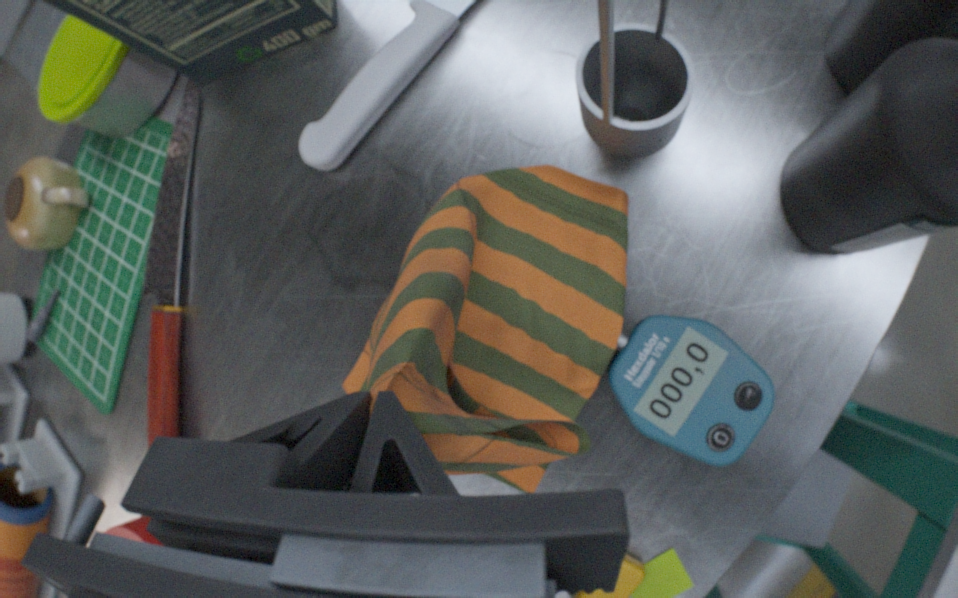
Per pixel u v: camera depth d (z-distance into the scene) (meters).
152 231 0.355
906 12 0.154
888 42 0.177
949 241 0.899
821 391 0.234
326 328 0.314
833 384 0.232
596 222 0.260
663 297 0.261
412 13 0.309
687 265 0.258
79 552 0.063
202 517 0.069
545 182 0.274
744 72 0.251
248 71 0.346
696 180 0.258
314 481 0.089
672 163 0.262
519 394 0.273
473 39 0.297
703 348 0.237
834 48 0.224
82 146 0.401
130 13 0.249
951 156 0.112
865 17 0.183
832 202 0.186
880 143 0.135
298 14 0.301
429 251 0.204
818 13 0.238
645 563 0.255
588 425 0.268
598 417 0.267
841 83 0.232
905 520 0.895
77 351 0.387
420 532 0.064
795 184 0.219
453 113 0.298
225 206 0.343
